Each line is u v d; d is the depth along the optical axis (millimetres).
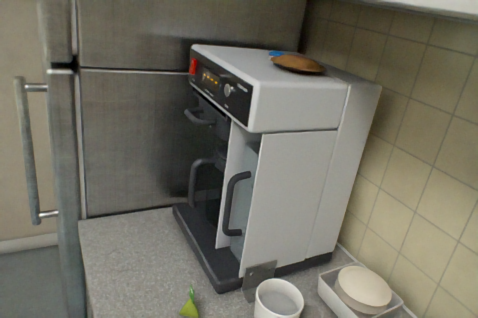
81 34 736
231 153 730
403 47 753
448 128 684
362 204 890
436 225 723
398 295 818
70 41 736
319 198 768
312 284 827
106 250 821
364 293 726
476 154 644
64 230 901
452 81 670
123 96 828
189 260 834
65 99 774
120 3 745
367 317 742
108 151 867
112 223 909
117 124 849
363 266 840
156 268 796
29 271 1962
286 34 960
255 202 683
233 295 761
